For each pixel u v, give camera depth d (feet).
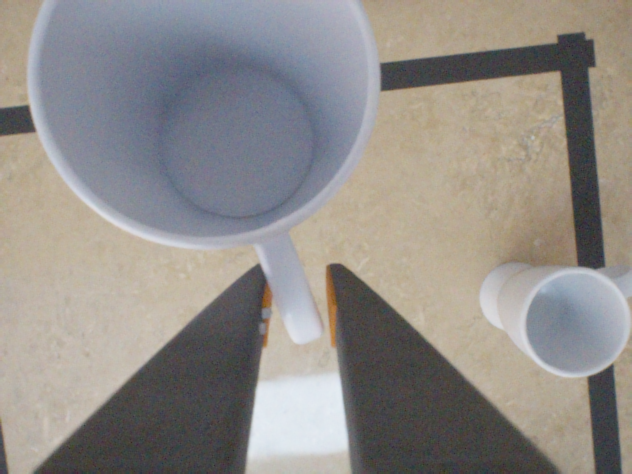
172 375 0.300
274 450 1.560
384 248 1.529
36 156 1.519
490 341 1.542
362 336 0.356
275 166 0.678
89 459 0.227
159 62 0.565
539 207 1.522
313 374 1.548
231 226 0.499
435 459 0.231
